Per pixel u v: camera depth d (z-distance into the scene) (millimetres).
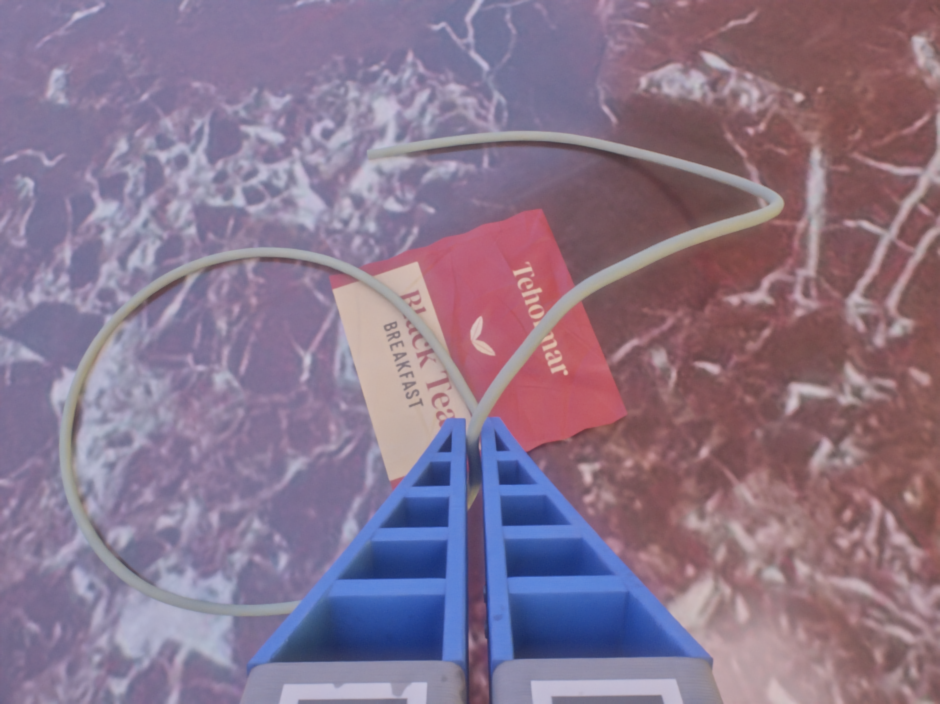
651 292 196
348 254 204
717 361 188
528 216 201
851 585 169
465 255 198
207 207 212
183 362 196
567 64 221
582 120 215
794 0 225
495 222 201
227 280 204
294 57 228
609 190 206
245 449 188
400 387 188
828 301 192
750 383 186
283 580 176
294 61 228
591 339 189
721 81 216
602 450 182
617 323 193
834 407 183
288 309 200
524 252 197
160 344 199
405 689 79
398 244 205
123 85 228
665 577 172
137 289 204
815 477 177
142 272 206
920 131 207
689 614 169
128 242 210
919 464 177
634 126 213
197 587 177
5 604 178
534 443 182
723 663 165
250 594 176
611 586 95
